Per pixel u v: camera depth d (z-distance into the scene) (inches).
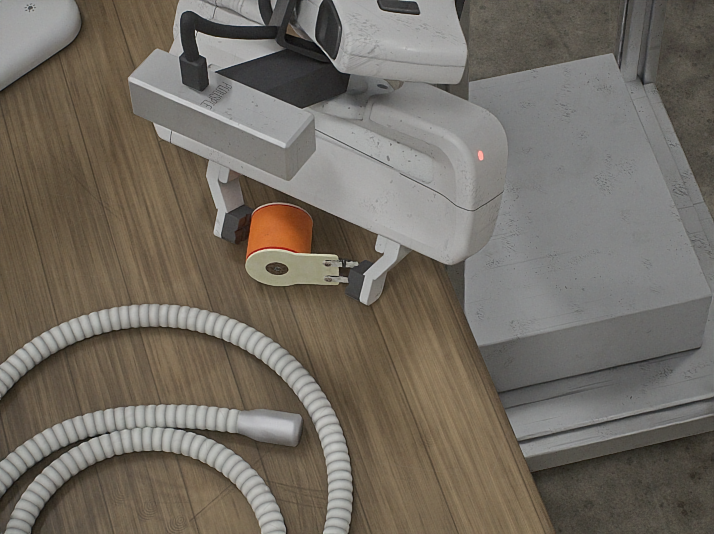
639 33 79.32
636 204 73.13
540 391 72.98
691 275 71.09
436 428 37.65
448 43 34.21
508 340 69.79
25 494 36.62
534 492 36.74
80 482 37.27
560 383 73.15
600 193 73.51
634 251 71.84
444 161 36.00
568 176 74.06
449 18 34.82
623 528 75.86
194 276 40.05
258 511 36.25
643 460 77.62
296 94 34.75
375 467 37.19
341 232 40.57
